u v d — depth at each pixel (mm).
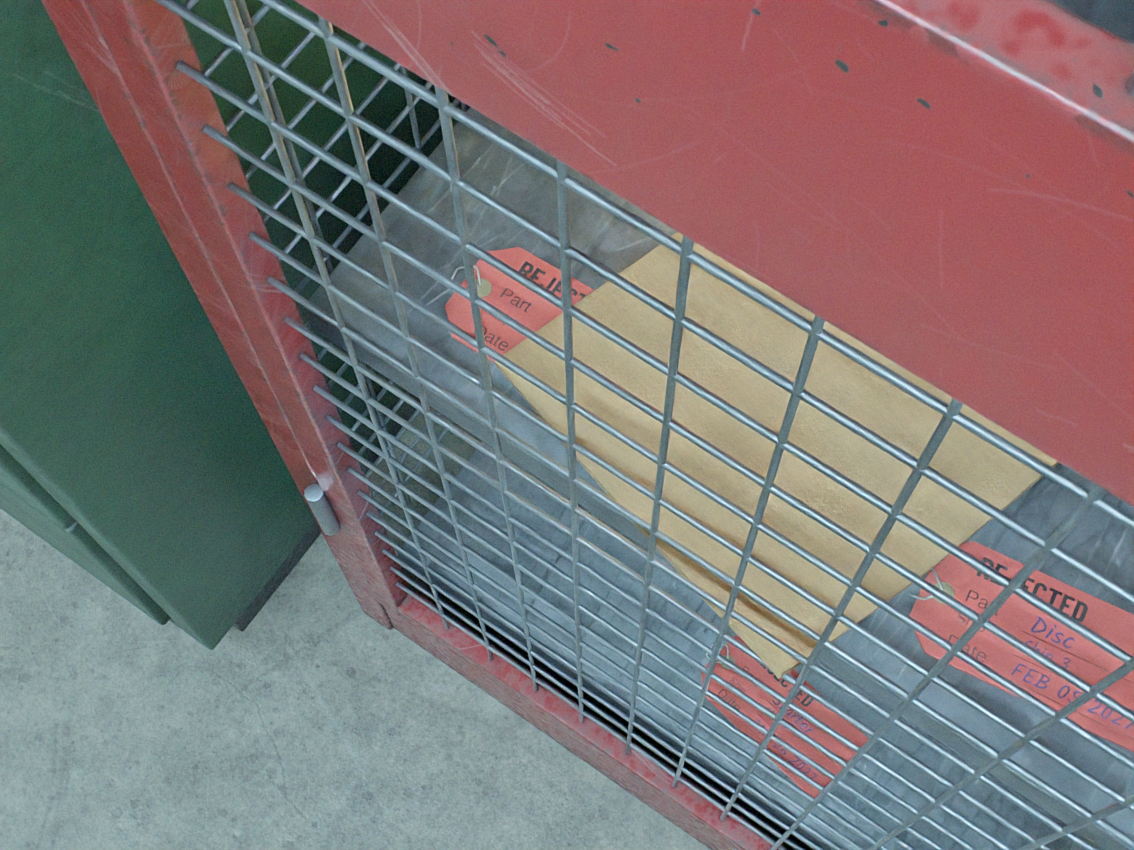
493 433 661
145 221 802
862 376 771
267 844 1243
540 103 377
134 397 895
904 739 1132
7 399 783
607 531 680
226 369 978
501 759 1266
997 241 308
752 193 351
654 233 417
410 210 511
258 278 673
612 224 810
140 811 1252
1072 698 719
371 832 1246
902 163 306
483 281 797
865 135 306
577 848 1241
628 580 1175
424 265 548
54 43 663
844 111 304
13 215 704
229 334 780
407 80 435
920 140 297
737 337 781
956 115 284
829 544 736
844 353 405
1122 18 353
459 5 362
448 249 805
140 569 1033
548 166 425
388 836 1245
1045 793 705
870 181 318
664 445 546
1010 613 733
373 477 1354
